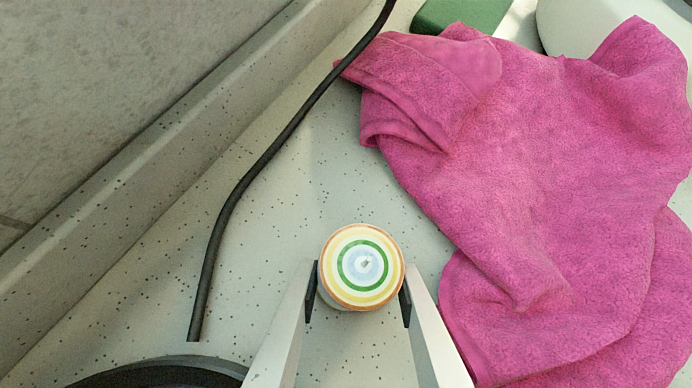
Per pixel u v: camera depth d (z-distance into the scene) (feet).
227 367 0.480
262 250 0.609
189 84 0.513
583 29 0.739
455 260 0.640
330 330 0.576
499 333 0.544
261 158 0.655
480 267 0.586
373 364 0.566
